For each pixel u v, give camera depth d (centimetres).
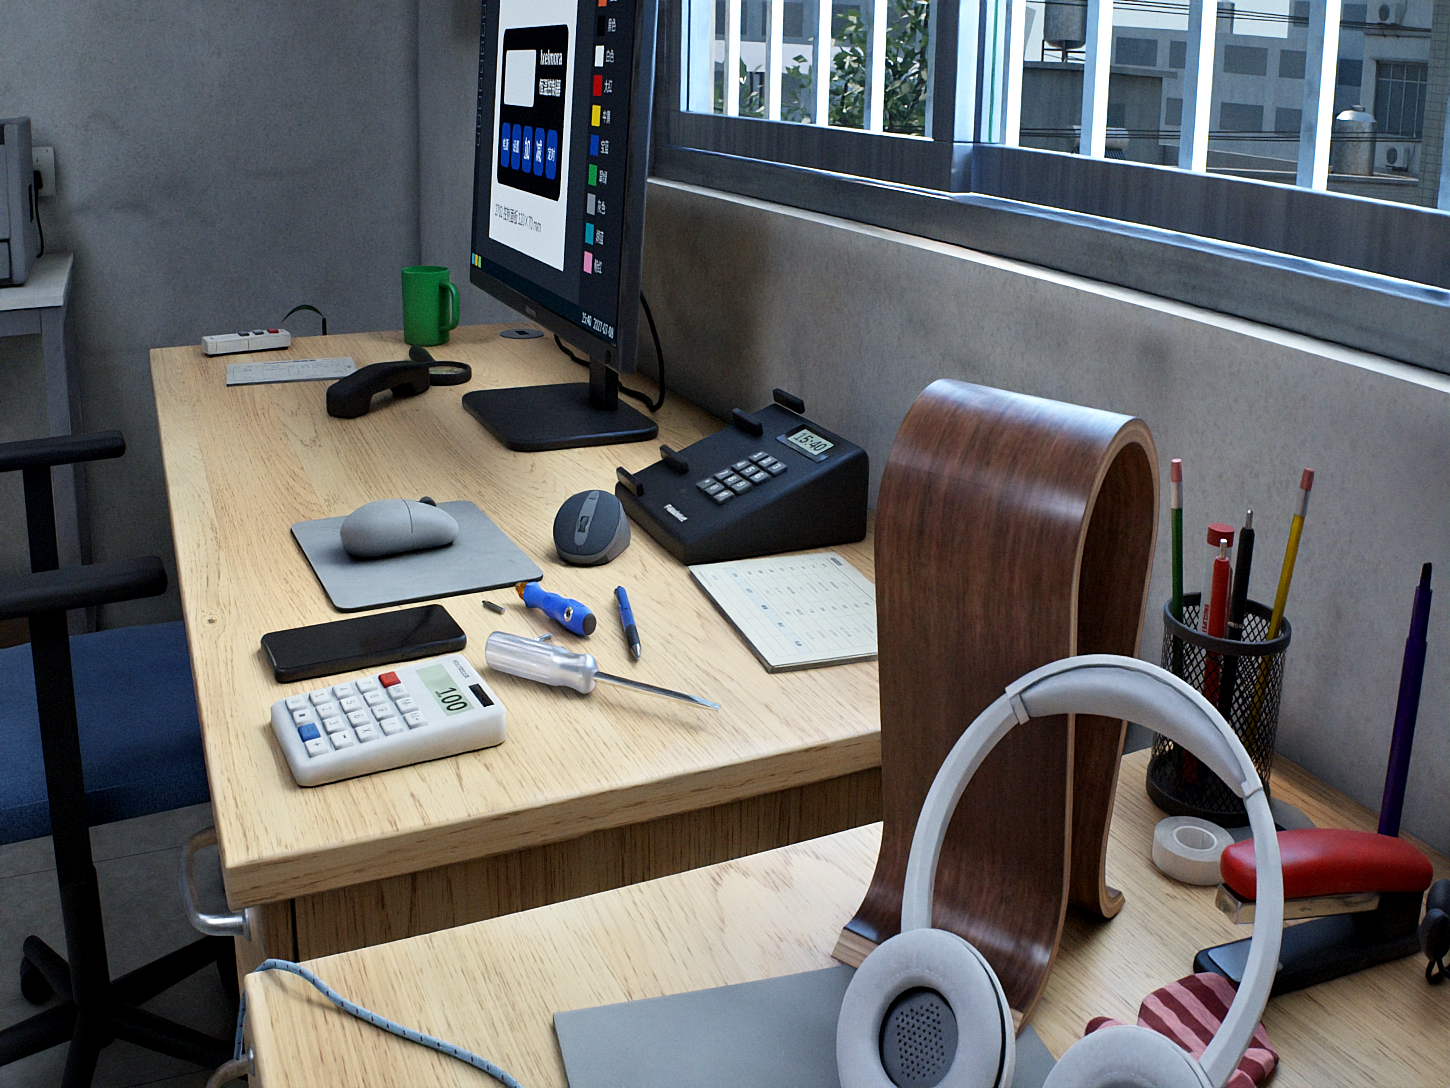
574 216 146.4
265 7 298.1
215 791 79.7
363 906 77.8
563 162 149.6
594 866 84.5
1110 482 66.5
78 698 159.3
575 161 145.8
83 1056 160.2
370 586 111.0
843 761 90.5
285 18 300.7
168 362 192.7
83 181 287.8
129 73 287.5
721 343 168.5
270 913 75.3
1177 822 77.4
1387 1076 58.6
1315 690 86.0
